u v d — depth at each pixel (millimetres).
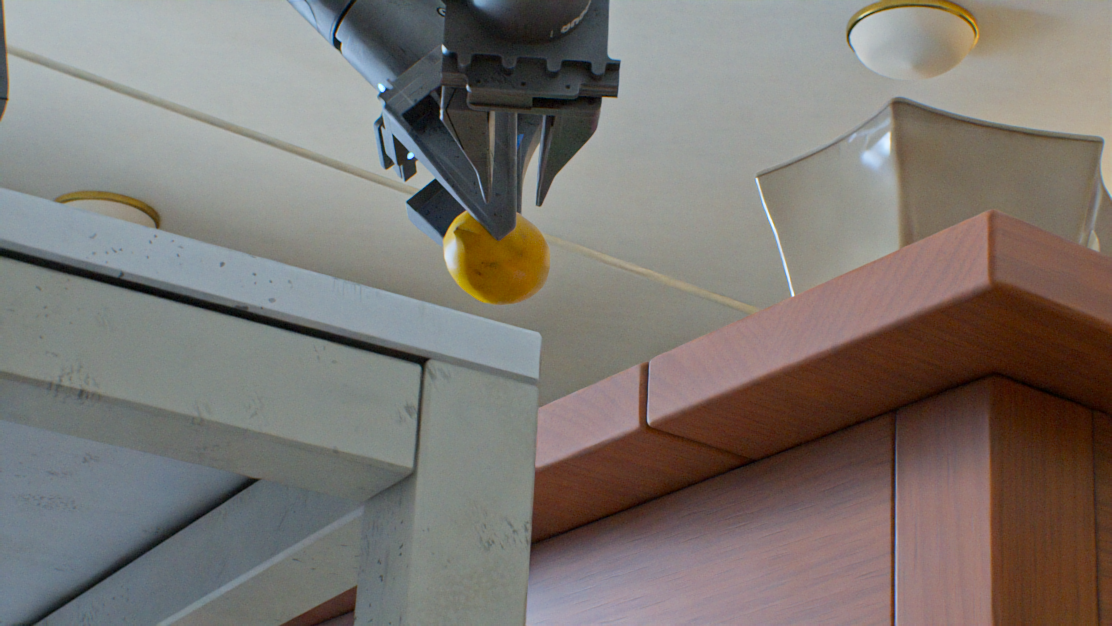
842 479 909
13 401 638
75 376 632
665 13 5747
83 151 6558
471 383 690
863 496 897
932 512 863
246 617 812
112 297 644
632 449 951
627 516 1011
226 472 784
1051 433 867
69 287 639
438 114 1252
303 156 6176
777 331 879
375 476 677
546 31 1121
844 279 856
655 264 7036
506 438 690
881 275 841
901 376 870
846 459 910
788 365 869
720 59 5933
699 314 7309
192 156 6553
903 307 827
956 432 865
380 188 6673
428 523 669
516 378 699
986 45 5809
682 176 6517
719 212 6705
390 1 1294
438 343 688
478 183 1240
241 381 656
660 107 6171
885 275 839
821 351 856
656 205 6684
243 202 6797
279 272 670
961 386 870
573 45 1129
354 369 674
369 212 6815
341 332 675
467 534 674
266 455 666
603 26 1136
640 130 6289
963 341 838
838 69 5949
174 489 802
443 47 1125
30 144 6536
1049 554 848
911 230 937
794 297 876
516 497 686
